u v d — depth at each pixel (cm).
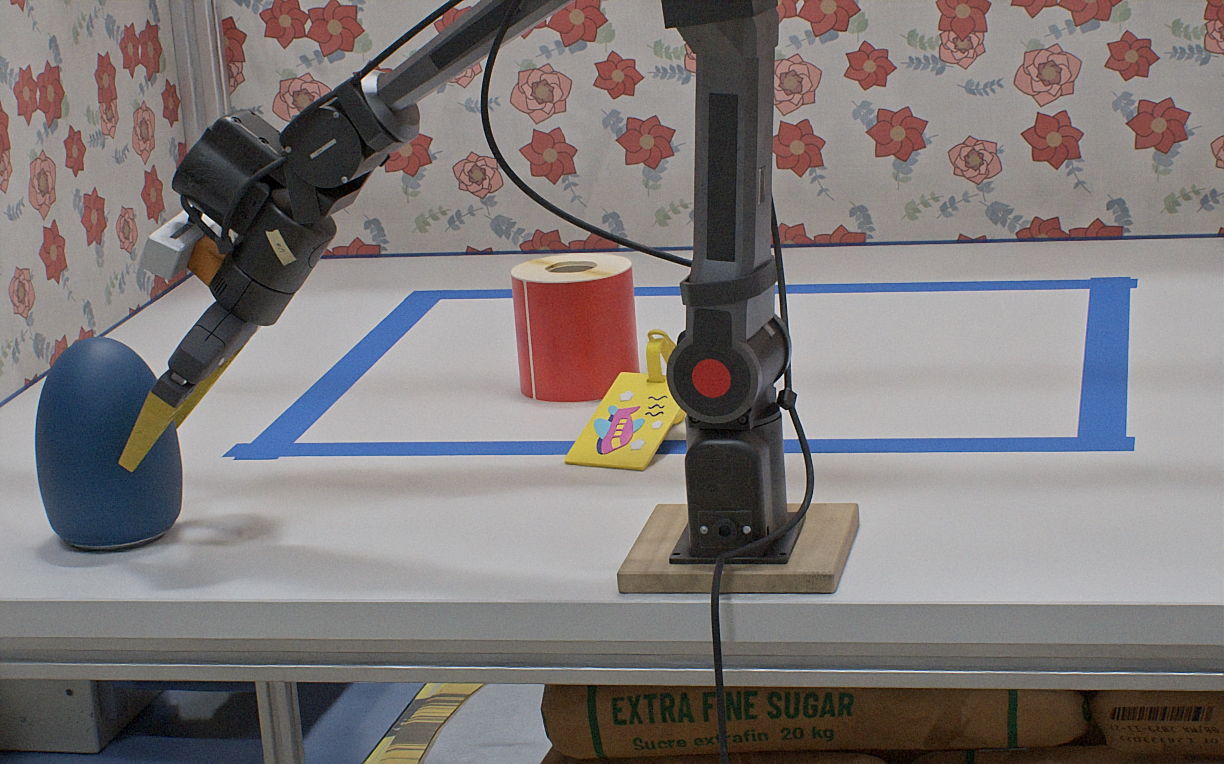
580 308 219.7
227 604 181.5
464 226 277.9
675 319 246.6
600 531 189.7
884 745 294.4
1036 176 264.9
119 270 259.8
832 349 232.6
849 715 291.9
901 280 255.0
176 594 183.0
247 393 232.1
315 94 277.1
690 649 176.9
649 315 248.8
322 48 275.6
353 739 372.5
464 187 276.7
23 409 232.2
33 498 206.8
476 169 276.0
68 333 247.8
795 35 265.7
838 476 198.0
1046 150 264.0
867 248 269.0
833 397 218.2
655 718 295.8
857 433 208.1
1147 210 263.7
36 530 198.9
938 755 296.9
